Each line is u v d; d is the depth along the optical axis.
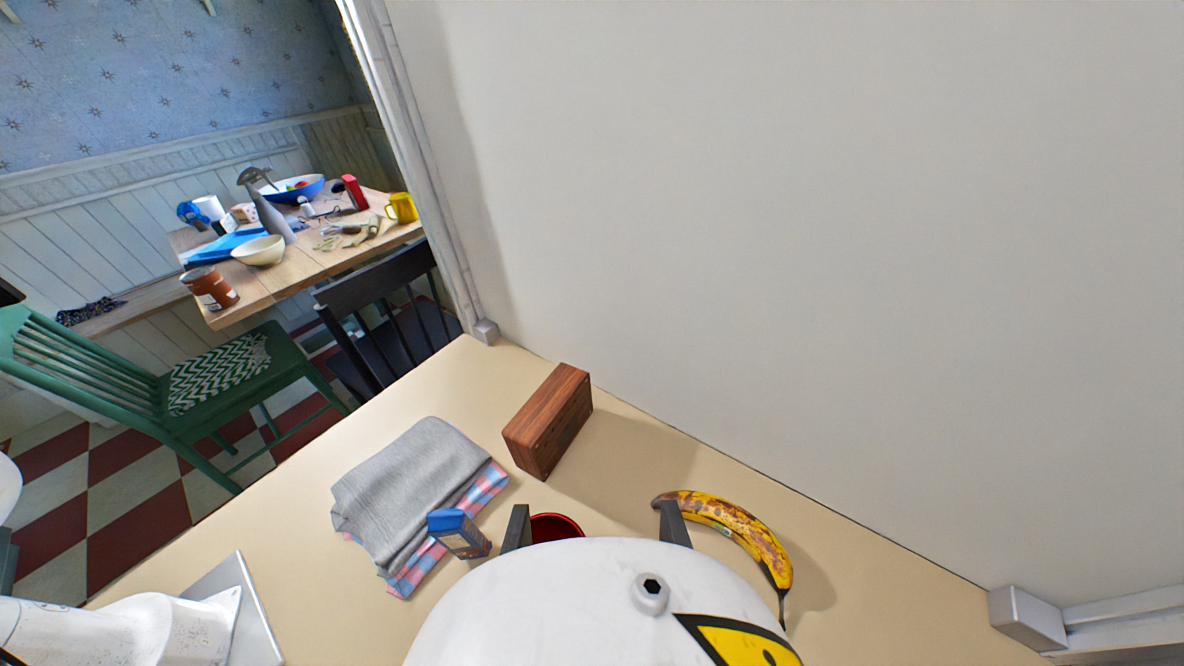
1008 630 0.298
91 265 1.529
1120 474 0.210
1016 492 0.260
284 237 1.159
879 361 0.275
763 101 0.224
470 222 0.536
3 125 1.227
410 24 0.372
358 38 0.386
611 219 0.366
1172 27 0.120
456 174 0.486
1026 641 0.291
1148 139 0.138
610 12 0.247
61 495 1.259
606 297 0.443
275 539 0.418
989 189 0.180
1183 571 0.215
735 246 0.298
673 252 0.342
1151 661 0.232
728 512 0.385
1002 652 0.294
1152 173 0.142
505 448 0.508
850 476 0.362
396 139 0.465
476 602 0.054
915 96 0.178
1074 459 0.223
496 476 0.457
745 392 0.389
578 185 0.366
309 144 2.064
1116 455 0.206
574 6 0.260
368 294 0.740
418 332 1.216
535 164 0.385
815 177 0.231
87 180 1.440
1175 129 0.132
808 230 0.254
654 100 0.267
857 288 0.255
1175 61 0.123
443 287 1.836
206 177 1.744
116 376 0.952
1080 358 0.193
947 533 0.324
